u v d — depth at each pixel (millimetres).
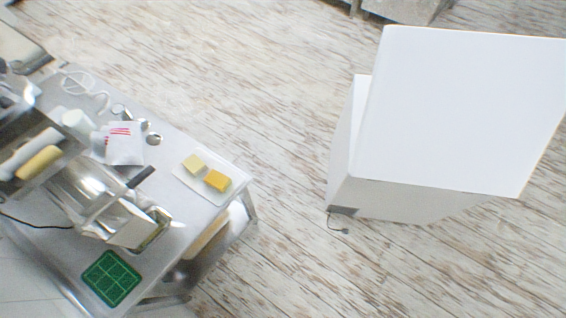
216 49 2687
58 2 3075
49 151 785
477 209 1928
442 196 1349
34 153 794
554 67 932
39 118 889
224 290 1731
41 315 745
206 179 1067
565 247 1804
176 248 1016
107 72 2583
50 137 808
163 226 1032
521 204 1937
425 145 1094
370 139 1114
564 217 1891
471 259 1783
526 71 947
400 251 1813
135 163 1147
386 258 1796
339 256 1807
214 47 2700
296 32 2771
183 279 1581
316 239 1859
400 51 974
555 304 1660
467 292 1698
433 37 943
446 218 1904
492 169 1097
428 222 1786
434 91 1011
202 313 1677
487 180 1118
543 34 2683
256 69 2558
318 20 2844
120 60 2649
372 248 1825
